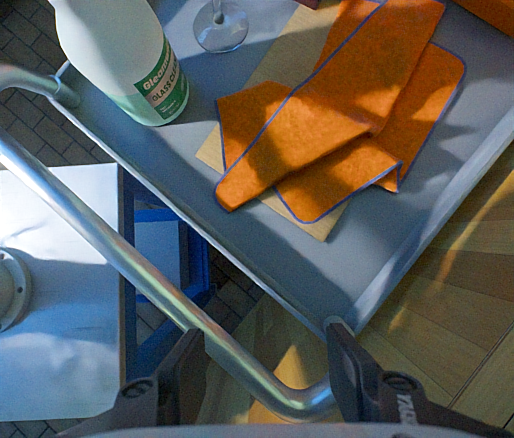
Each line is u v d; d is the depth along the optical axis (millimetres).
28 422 1115
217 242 264
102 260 355
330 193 278
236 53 304
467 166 276
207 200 290
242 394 460
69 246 359
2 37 1285
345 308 272
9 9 1296
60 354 347
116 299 349
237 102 285
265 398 185
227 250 264
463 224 265
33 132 1233
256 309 922
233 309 1108
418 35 276
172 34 311
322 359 315
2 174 374
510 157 278
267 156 278
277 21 305
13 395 345
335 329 110
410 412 62
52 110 1237
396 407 65
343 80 284
